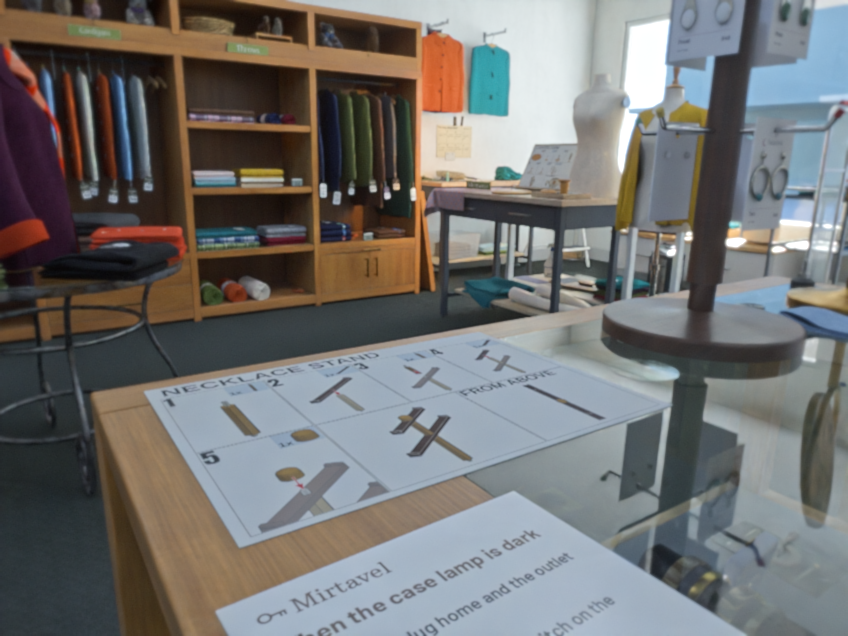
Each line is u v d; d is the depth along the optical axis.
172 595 0.233
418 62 4.740
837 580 0.752
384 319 4.355
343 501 0.297
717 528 0.857
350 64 4.441
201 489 0.306
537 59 6.393
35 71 3.903
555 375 0.474
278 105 4.794
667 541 0.826
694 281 0.578
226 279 4.587
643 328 0.551
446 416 0.396
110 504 0.409
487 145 6.277
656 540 0.827
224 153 4.649
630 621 0.222
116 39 3.608
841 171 4.022
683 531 0.848
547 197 3.401
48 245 2.045
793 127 0.503
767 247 4.984
